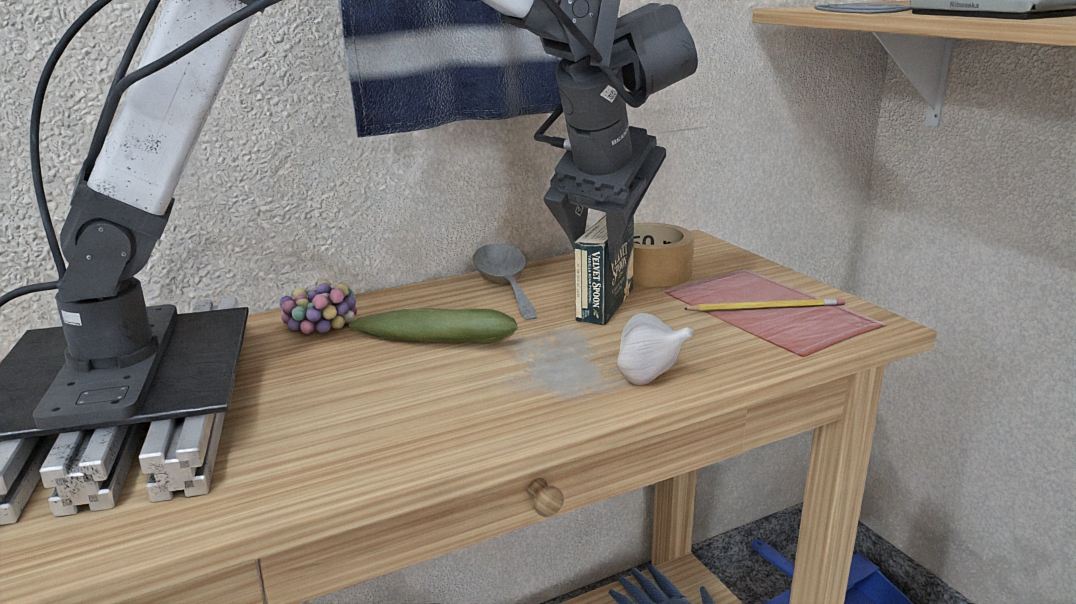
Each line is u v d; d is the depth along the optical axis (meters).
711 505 1.376
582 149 0.738
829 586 0.933
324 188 0.888
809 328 0.811
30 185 0.761
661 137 1.068
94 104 0.762
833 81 1.171
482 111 0.826
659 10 0.687
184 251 0.844
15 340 0.801
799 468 1.452
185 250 0.844
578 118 0.708
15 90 0.730
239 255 0.871
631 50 0.690
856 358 0.762
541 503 0.654
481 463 0.607
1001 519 1.180
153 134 0.595
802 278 0.946
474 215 0.983
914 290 1.240
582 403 0.687
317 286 0.830
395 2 0.755
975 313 1.154
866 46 1.177
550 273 0.977
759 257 1.015
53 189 0.770
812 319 0.832
